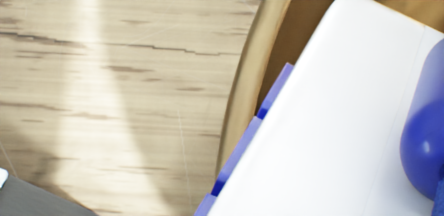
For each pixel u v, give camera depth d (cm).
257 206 7.2
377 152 8.4
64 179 26.8
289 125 8.3
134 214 26.8
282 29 21.4
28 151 26.9
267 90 21.5
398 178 8.2
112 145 27.1
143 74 27.6
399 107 9.1
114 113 27.3
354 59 9.6
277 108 8.6
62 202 7.5
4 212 7.0
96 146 27.1
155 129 27.3
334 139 8.3
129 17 28.0
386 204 7.8
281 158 7.8
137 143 27.2
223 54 28.0
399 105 9.2
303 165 7.9
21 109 27.1
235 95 19.4
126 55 27.7
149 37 27.9
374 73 9.5
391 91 9.3
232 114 19.3
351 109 8.8
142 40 27.8
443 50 8.5
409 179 7.7
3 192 7.3
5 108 27.1
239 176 7.6
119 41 27.8
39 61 27.5
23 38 27.6
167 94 27.6
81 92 27.4
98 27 27.8
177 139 27.3
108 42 27.7
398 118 9.0
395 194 8.0
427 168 7.5
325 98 8.8
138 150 27.2
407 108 9.2
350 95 9.0
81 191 26.8
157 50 27.8
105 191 26.9
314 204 7.5
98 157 27.0
